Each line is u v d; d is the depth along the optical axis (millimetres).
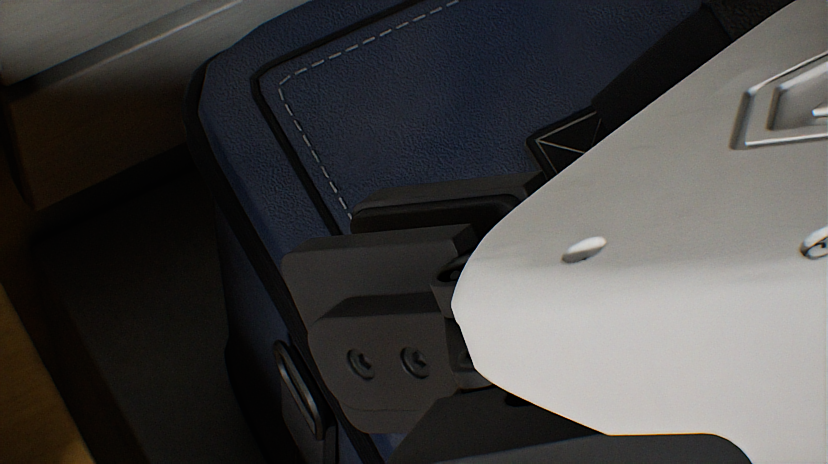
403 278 360
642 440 286
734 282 263
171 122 961
